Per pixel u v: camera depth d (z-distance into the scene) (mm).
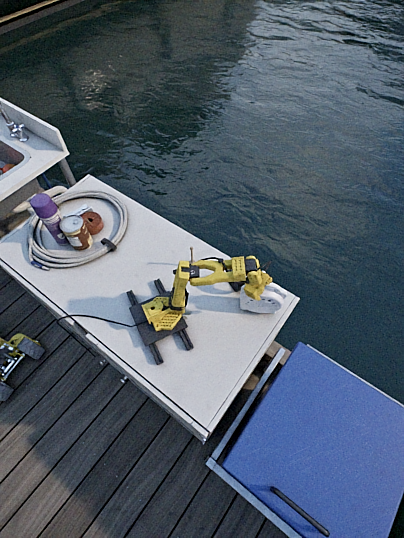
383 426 882
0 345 1591
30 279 1019
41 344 1730
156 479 1394
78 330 996
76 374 1641
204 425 786
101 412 1545
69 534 1300
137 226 1127
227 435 1162
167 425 1507
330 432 877
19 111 1225
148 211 1164
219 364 864
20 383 1624
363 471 828
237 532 1293
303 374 961
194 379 845
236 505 1340
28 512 1342
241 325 923
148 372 857
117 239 1077
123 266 1039
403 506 845
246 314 941
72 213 1113
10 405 1568
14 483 1396
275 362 1298
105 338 910
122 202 1158
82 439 1483
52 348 1717
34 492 1378
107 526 1312
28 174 1165
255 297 763
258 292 756
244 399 1561
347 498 799
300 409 910
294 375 960
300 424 889
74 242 1027
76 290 995
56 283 1010
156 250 1070
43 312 1831
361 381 948
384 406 909
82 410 1549
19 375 1644
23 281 1024
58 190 1602
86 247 1066
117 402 1566
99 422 1520
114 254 1065
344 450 854
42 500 1363
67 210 1174
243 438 873
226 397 819
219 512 1329
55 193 1594
